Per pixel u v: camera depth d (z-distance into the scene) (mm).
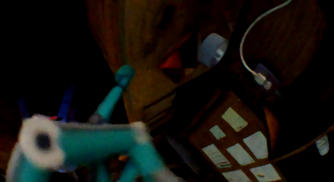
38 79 665
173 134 1189
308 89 154
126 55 185
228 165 678
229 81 369
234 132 563
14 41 302
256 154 437
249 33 317
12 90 444
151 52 213
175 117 1135
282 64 243
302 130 126
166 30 194
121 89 119
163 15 146
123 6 125
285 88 254
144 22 157
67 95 839
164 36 202
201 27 246
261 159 404
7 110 423
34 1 271
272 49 261
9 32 220
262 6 214
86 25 730
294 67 198
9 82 390
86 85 1141
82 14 640
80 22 676
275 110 313
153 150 60
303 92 177
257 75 314
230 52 430
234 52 413
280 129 259
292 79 217
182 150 1072
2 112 355
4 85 340
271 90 290
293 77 211
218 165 792
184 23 206
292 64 203
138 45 183
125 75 136
